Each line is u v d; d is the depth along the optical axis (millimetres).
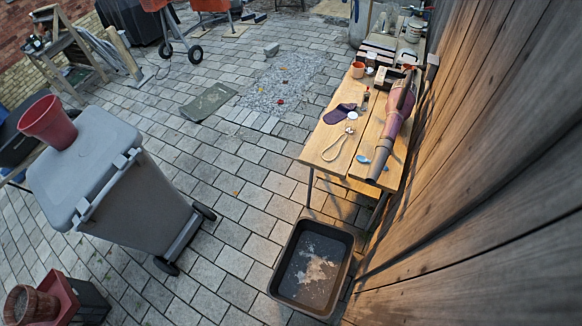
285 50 2777
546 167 171
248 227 1542
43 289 975
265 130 2015
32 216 1647
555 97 159
